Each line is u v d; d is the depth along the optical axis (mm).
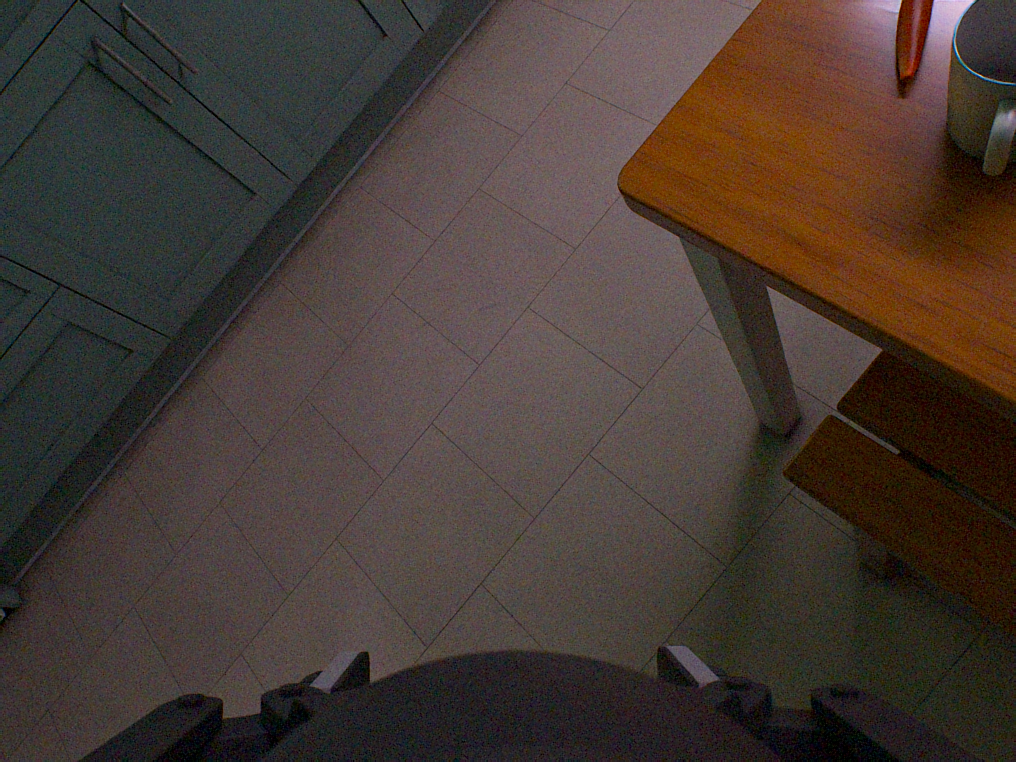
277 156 1659
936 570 710
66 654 1754
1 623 1879
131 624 1701
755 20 655
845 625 1117
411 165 1821
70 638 1766
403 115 1893
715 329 1357
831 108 596
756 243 584
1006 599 680
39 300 1489
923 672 1058
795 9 641
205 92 1479
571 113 1666
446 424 1528
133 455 1887
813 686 1108
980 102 484
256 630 1553
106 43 1319
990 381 485
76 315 1556
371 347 1680
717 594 1205
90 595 1786
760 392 1072
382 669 1405
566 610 1298
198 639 1608
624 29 1684
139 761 119
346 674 172
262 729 148
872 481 758
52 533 1898
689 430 1314
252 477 1698
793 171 592
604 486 1345
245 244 1729
